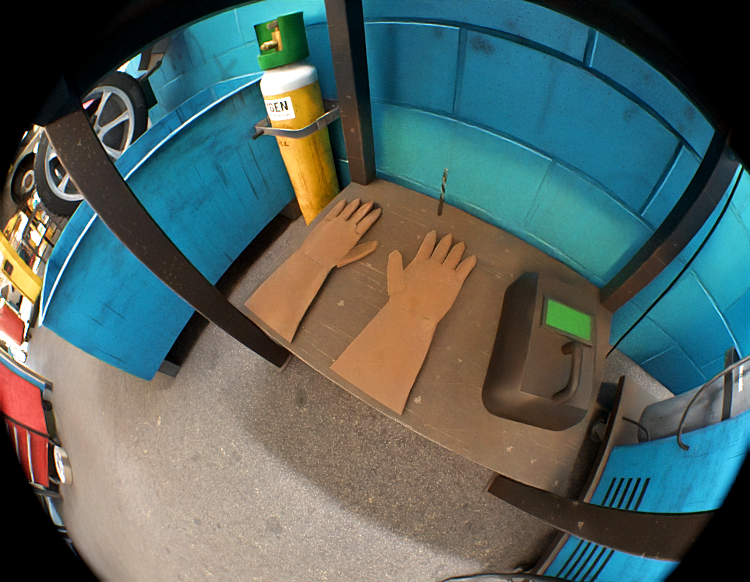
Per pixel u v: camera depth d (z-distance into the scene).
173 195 0.449
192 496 0.505
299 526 0.496
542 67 0.250
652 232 0.325
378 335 0.451
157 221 0.440
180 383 0.677
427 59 0.357
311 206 0.773
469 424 0.391
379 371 0.422
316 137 0.574
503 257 0.529
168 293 0.557
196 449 0.582
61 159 0.060
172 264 0.280
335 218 0.569
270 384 0.679
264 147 0.620
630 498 0.225
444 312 0.463
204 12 0.090
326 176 0.697
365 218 0.565
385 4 0.260
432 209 0.595
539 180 0.459
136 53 0.069
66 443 0.443
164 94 0.777
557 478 0.324
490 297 0.489
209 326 0.765
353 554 0.458
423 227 0.570
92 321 0.334
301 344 0.466
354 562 0.444
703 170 0.102
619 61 0.129
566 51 0.190
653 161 0.224
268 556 0.437
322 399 0.660
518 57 0.261
